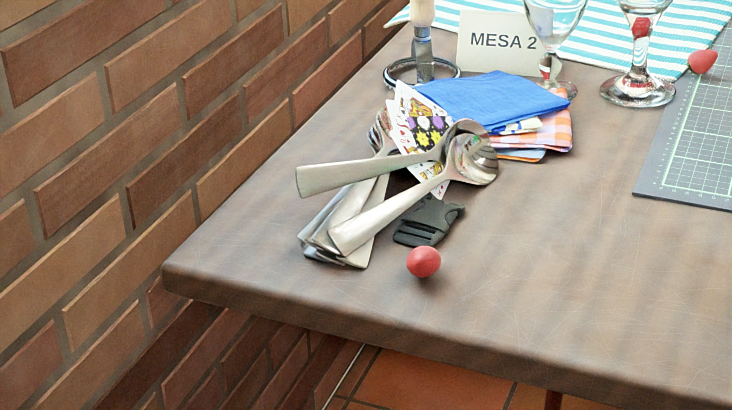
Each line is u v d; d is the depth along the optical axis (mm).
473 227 759
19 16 823
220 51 1140
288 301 695
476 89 922
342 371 1728
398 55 1035
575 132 883
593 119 903
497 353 644
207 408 1272
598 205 781
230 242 750
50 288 927
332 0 1412
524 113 875
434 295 689
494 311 672
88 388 1014
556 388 639
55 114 889
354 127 902
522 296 685
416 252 690
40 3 844
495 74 967
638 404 619
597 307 673
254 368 1384
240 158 1233
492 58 989
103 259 1002
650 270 707
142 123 1019
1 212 849
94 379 1022
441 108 840
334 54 1451
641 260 717
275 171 839
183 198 1124
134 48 983
